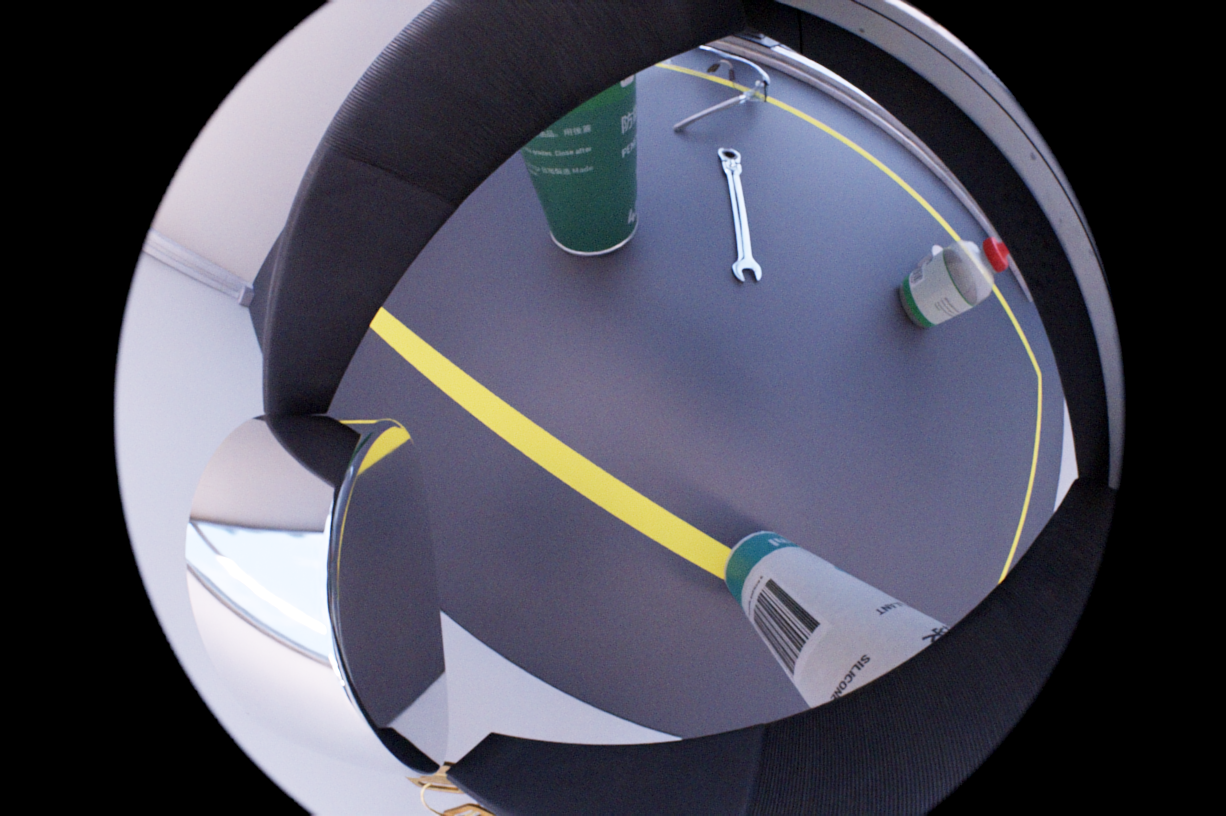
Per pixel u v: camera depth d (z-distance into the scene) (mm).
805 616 82
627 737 141
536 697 148
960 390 174
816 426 180
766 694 157
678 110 219
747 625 167
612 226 172
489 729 102
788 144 210
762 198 201
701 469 180
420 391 194
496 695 131
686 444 182
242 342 184
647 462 182
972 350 177
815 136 212
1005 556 143
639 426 185
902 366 180
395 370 197
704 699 160
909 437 174
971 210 193
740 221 194
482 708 115
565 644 171
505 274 201
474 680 134
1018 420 162
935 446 171
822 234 195
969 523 159
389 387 196
